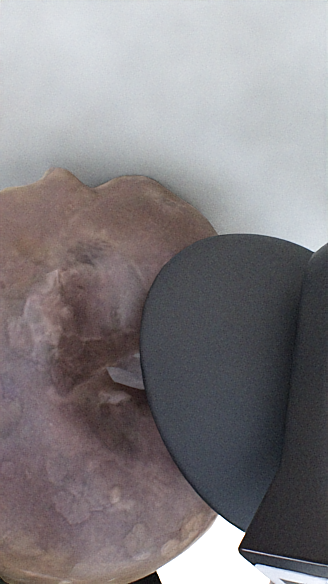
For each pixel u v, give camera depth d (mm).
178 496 116
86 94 121
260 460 92
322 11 111
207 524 120
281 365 93
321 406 79
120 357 114
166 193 123
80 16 114
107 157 127
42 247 113
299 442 79
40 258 112
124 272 114
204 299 97
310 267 94
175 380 94
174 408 93
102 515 111
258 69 117
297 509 74
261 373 93
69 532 110
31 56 118
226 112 121
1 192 118
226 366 93
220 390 92
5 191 118
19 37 117
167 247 117
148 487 114
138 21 114
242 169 126
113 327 113
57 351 108
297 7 111
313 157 124
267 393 92
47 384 108
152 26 114
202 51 116
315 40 113
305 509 73
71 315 110
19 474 107
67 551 111
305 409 81
